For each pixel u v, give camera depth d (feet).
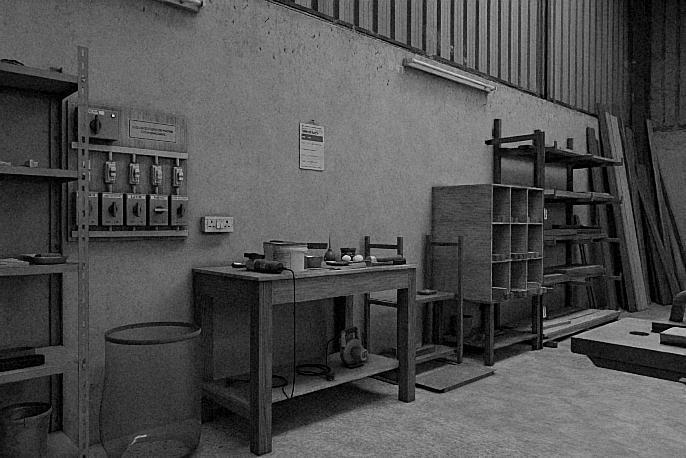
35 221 7.769
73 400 8.159
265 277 7.989
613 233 23.505
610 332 3.792
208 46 9.669
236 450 8.208
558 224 19.698
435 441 8.579
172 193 9.158
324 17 11.797
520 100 17.615
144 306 8.909
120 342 7.428
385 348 13.121
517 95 17.473
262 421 8.032
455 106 15.051
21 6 7.610
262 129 10.511
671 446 8.423
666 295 23.380
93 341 8.351
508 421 9.464
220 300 9.907
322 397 10.729
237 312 10.166
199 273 9.325
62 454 7.154
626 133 24.126
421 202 14.036
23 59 7.636
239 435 8.789
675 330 3.497
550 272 17.174
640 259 23.461
